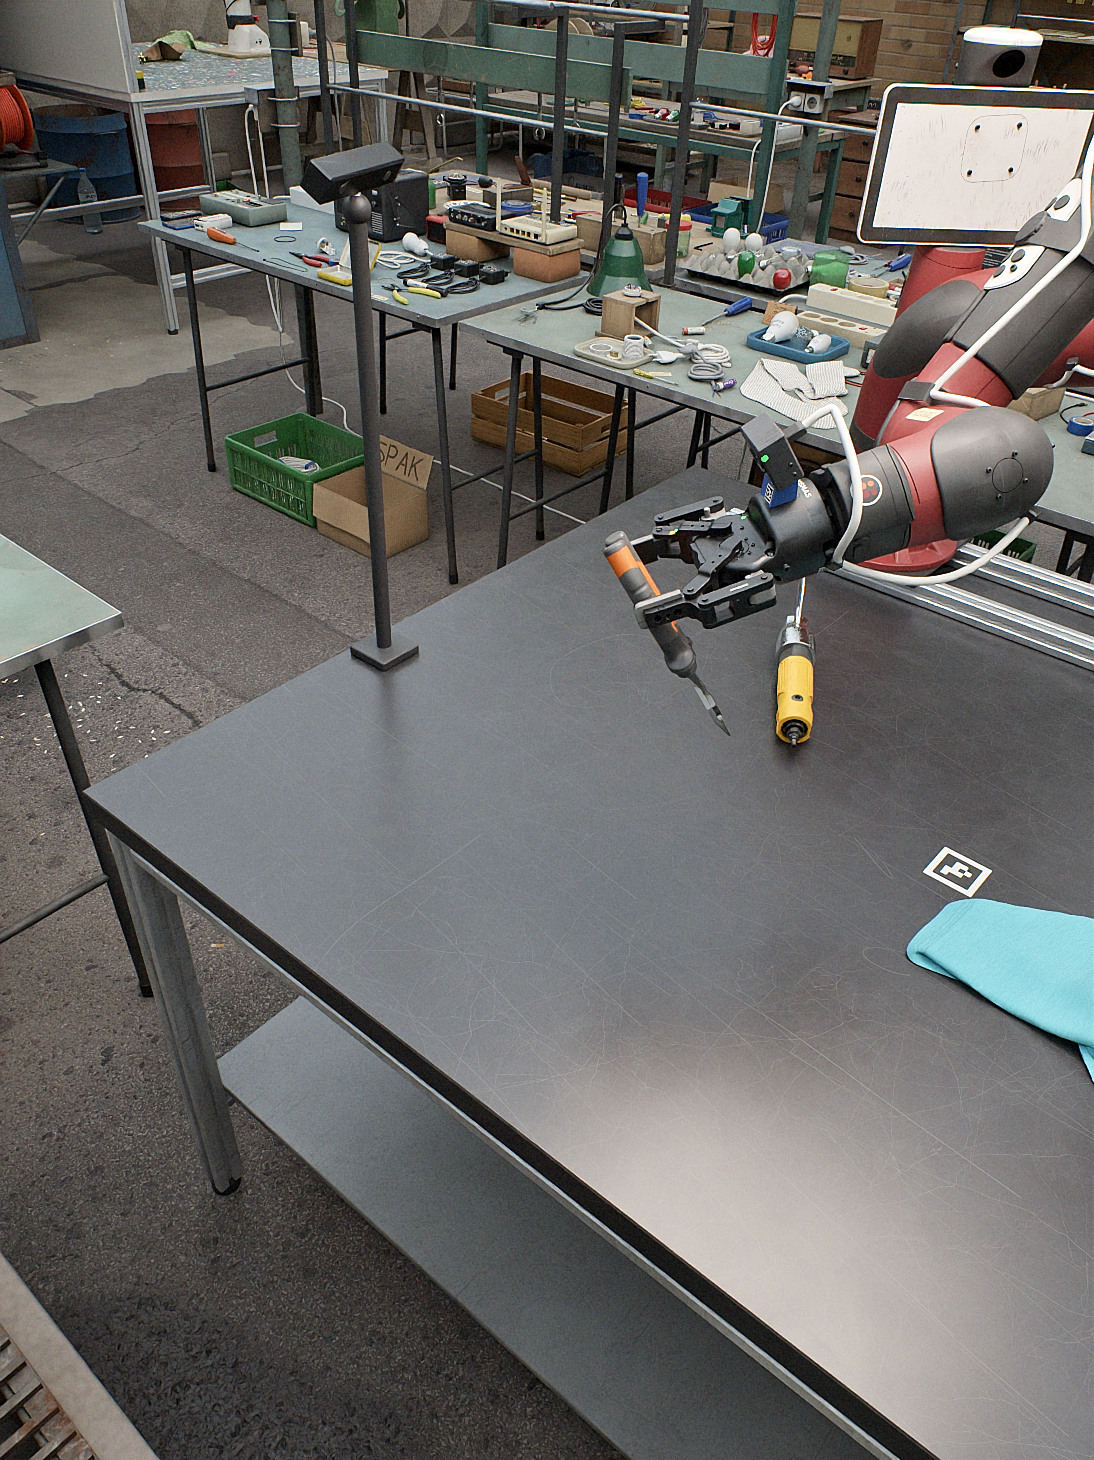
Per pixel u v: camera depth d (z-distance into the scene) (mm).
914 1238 760
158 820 1073
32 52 4216
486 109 4946
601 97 2675
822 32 3833
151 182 4175
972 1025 910
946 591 1439
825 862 1060
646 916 995
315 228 3030
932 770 1182
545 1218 1294
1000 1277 741
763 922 994
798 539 827
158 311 4759
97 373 4126
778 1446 1110
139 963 1767
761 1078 860
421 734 1199
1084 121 1211
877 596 1483
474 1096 838
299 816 1085
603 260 2549
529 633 1374
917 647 1382
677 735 1215
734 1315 730
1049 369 1265
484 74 2868
